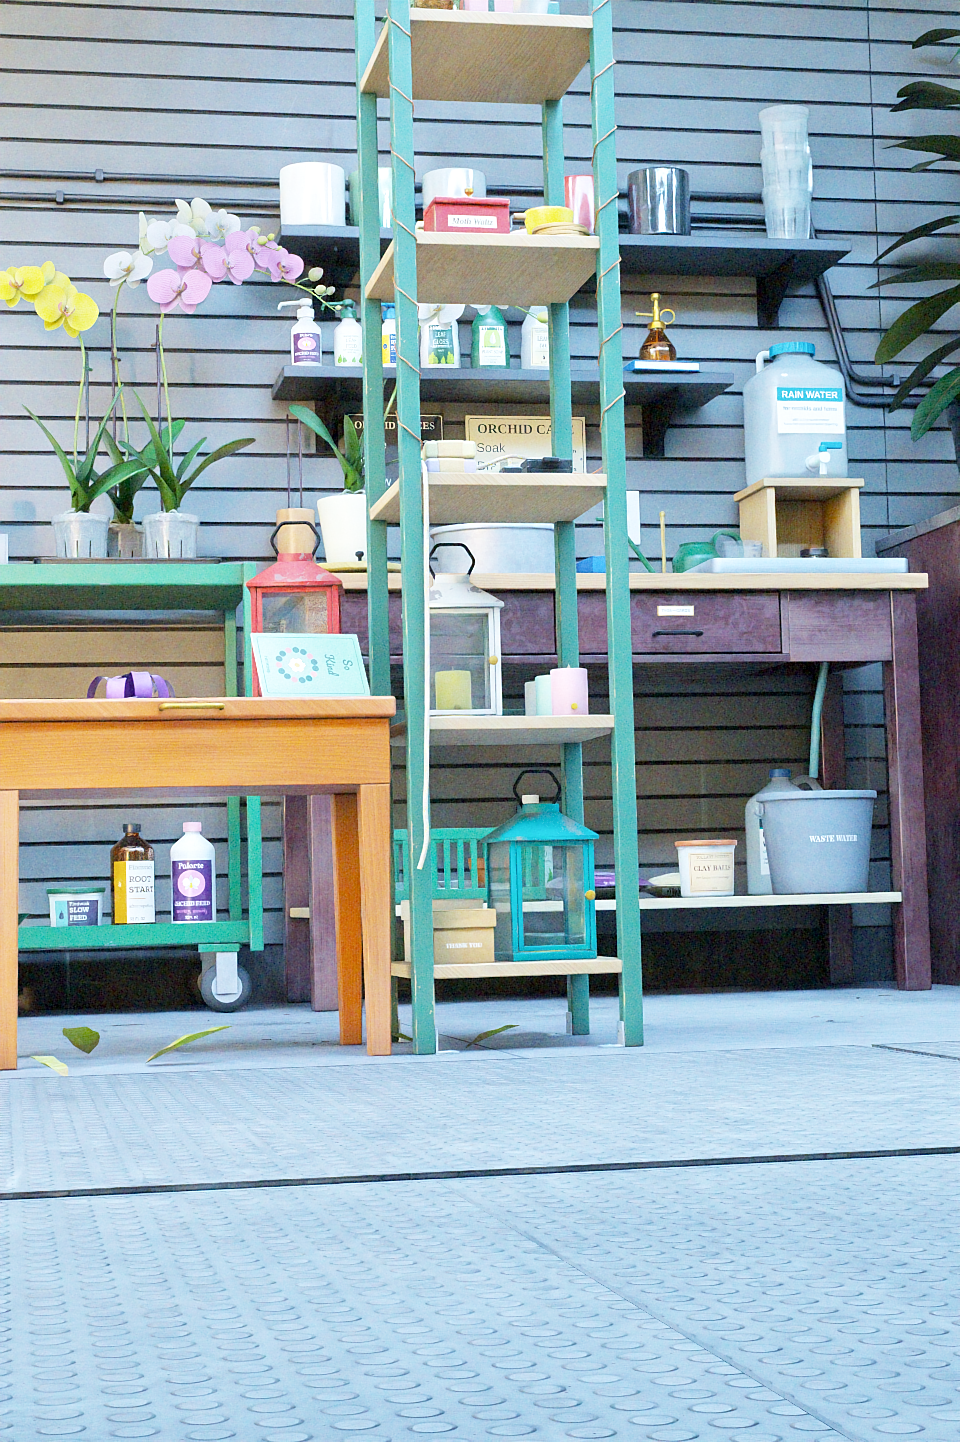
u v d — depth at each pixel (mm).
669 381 5175
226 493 5213
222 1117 2326
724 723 5387
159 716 3229
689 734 5369
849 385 5486
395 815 5227
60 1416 998
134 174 5210
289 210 5089
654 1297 1253
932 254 5575
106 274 4987
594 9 3427
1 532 5113
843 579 4886
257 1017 4468
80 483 4785
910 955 4869
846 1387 1014
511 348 5362
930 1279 1287
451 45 3482
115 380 5186
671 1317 1193
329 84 5339
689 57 5499
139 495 5176
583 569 4850
